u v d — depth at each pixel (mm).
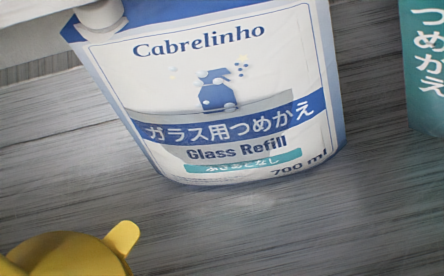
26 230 647
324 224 603
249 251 606
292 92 530
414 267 577
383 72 646
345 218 602
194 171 599
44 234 624
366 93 641
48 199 655
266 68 507
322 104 554
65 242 603
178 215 628
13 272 526
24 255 579
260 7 463
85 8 446
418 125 608
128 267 616
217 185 630
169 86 515
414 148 614
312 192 616
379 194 605
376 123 629
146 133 567
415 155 612
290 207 614
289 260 597
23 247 607
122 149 661
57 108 646
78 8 447
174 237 621
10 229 650
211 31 476
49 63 611
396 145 618
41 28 588
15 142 679
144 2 455
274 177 622
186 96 523
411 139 618
